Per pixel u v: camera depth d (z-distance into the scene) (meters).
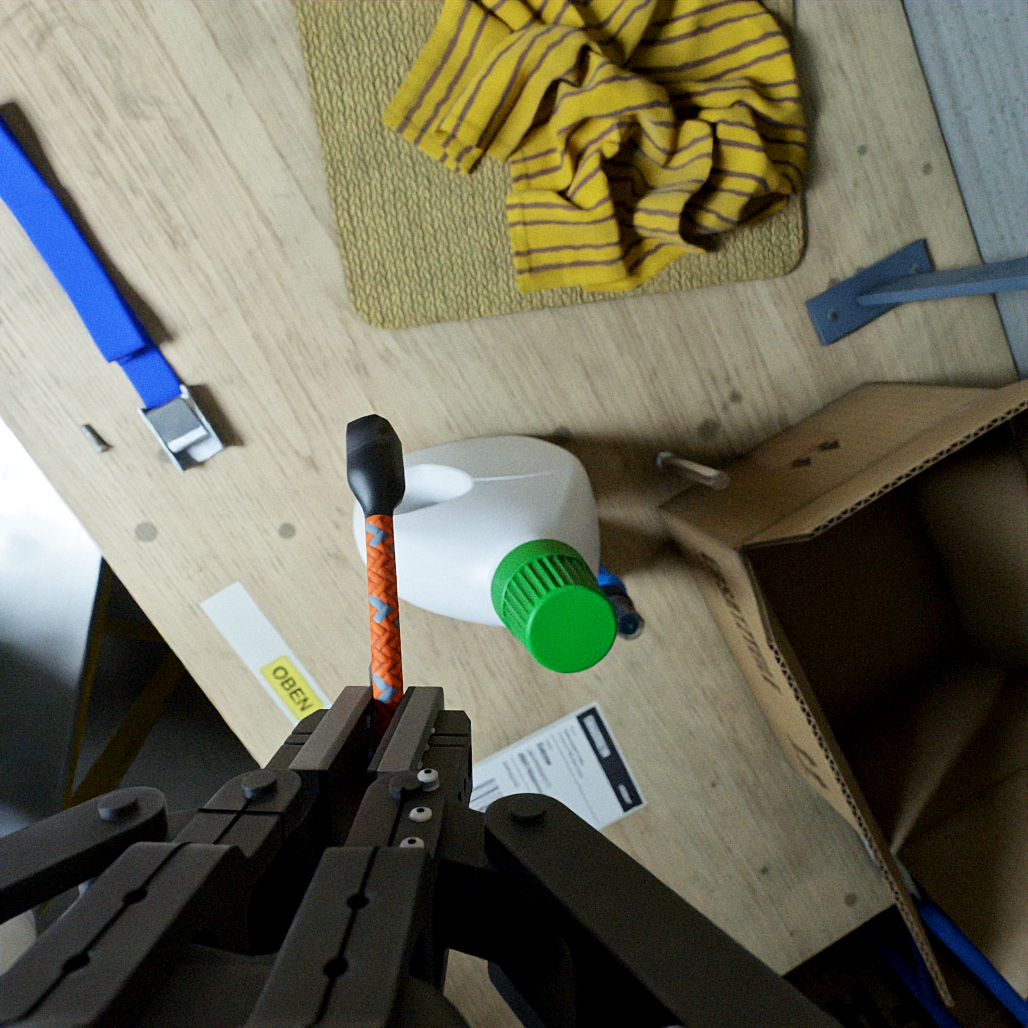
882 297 0.505
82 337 0.443
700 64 0.477
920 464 0.334
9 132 0.412
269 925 0.107
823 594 0.575
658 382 0.520
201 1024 0.070
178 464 0.455
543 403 0.507
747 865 0.618
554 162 0.471
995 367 0.572
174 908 0.077
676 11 0.466
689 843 0.602
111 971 0.069
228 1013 0.071
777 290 0.524
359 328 0.473
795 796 0.614
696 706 0.578
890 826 0.505
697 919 0.081
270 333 0.463
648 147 0.468
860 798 0.418
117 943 0.073
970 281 0.433
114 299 0.431
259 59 0.433
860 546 0.574
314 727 0.140
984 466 0.478
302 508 0.488
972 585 0.564
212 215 0.444
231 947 0.088
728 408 0.534
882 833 0.504
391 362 0.481
